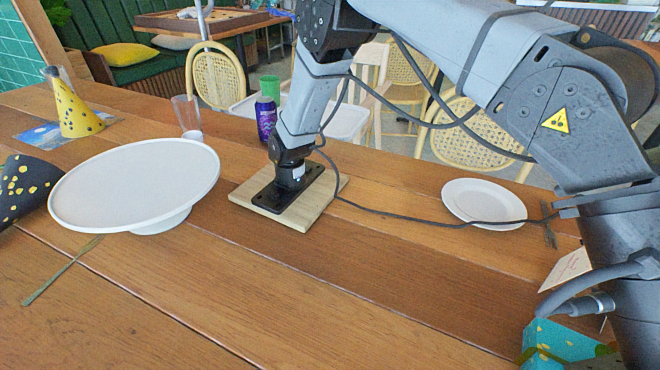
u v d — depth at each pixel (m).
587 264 0.402
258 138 0.843
